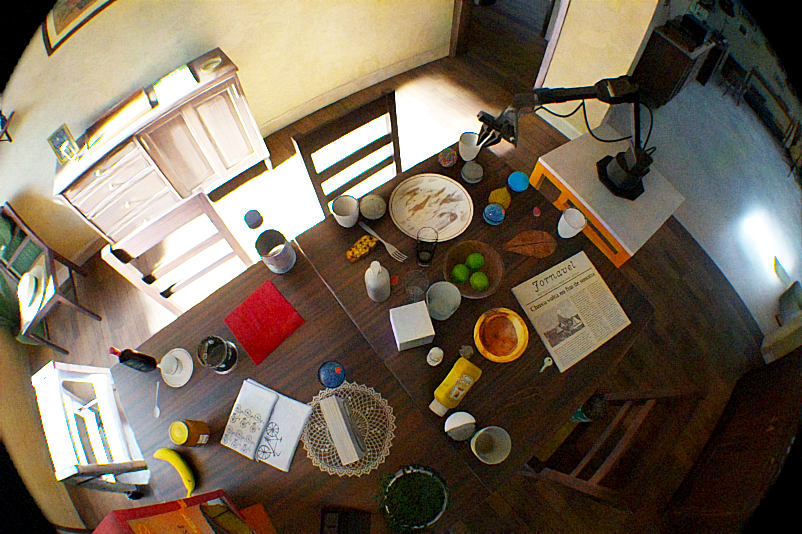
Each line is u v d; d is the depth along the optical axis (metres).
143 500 1.215
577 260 0.971
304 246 1.000
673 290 1.744
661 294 1.734
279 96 2.096
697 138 2.431
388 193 1.085
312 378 0.832
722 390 1.441
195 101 1.405
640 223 1.034
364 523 0.672
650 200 1.082
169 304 1.110
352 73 2.329
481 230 1.024
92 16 0.837
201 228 1.932
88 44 0.959
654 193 1.098
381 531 0.667
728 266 1.818
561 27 1.737
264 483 0.710
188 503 0.531
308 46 1.926
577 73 1.891
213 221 0.998
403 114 2.354
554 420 0.779
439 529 0.668
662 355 1.571
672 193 1.103
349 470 0.732
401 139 2.235
